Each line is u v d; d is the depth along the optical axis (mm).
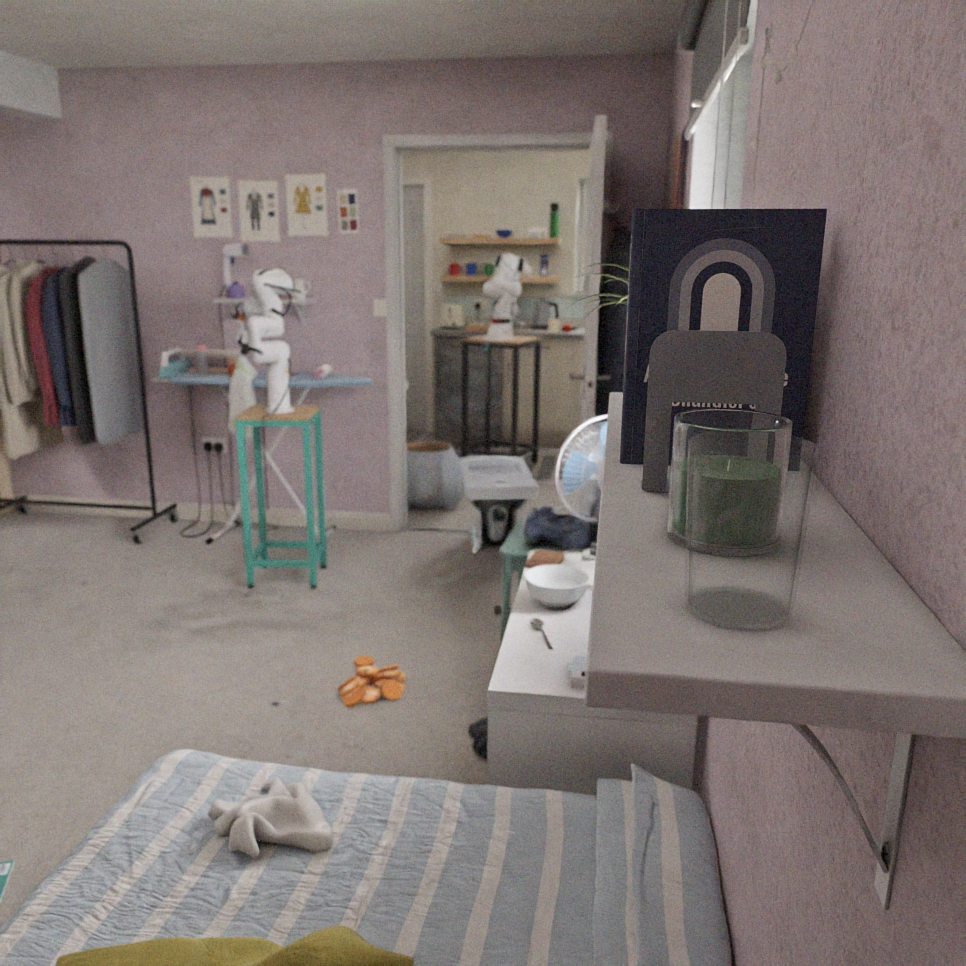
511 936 1203
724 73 1601
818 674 439
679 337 728
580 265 7140
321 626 3658
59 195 4700
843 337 757
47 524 4969
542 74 4172
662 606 521
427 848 1375
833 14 853
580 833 1416
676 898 1208
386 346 4635
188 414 4914
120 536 4773
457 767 2672
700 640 476
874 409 656
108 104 4532
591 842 1395
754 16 2053
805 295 800
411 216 7152
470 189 6956
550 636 1841
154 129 4528
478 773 2642
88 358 4356
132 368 4696
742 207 1441
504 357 6742
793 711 432
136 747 2767
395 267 4514
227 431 4904
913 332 578
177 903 1256
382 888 1290
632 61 4097
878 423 645
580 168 6787
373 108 4332
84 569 4283
